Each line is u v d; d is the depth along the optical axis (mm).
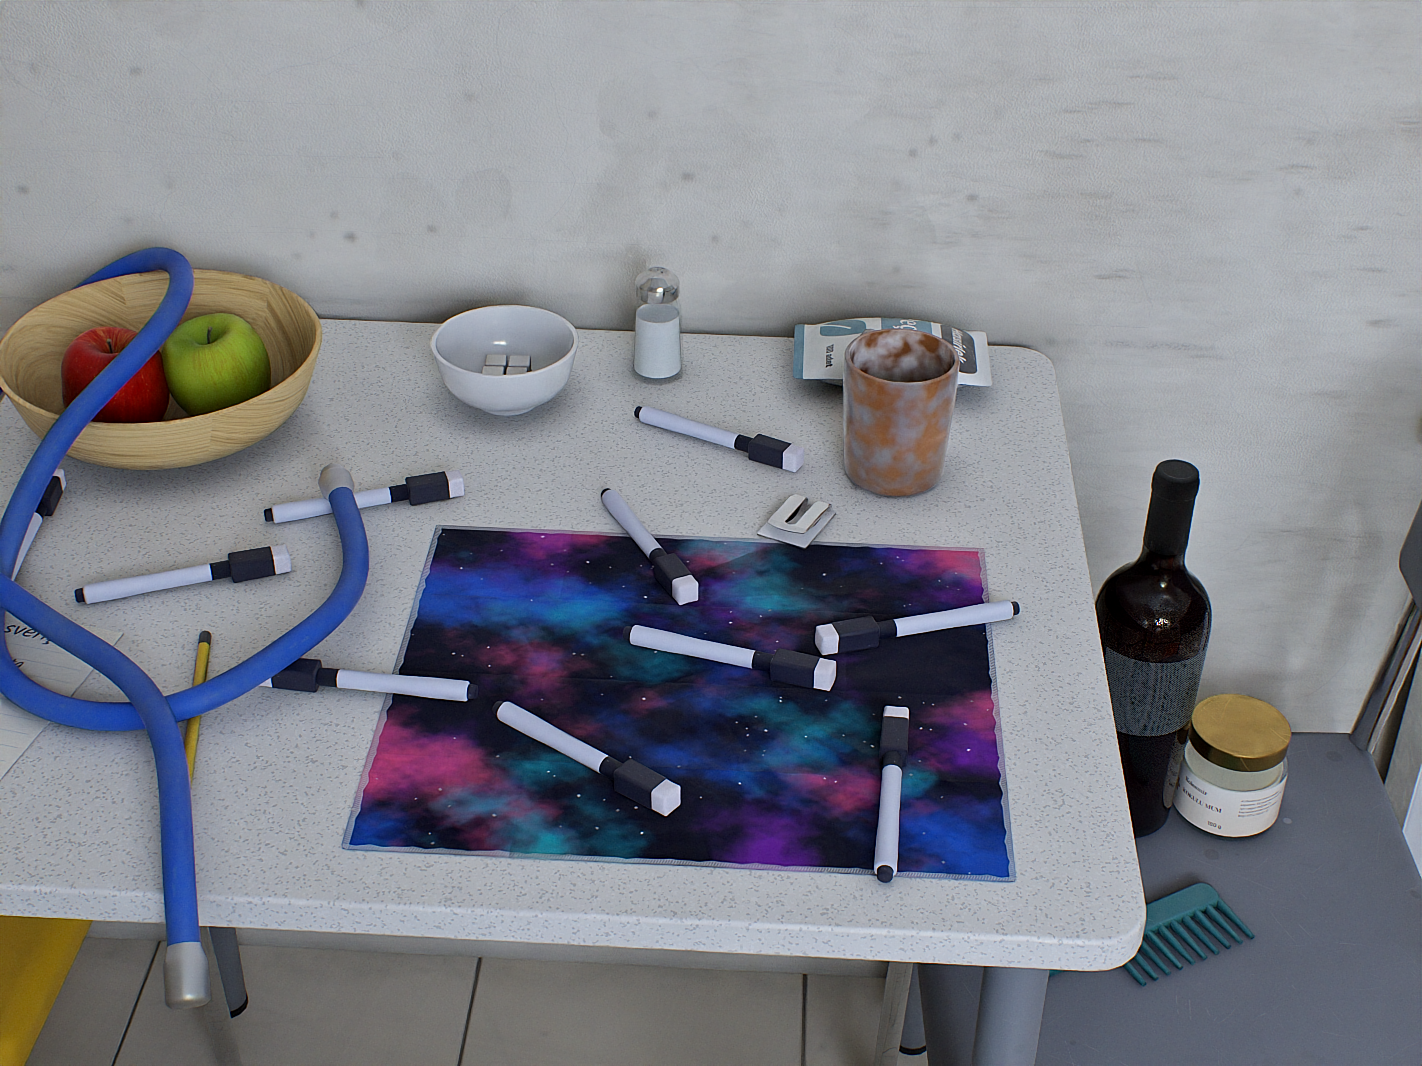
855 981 2054
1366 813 1556
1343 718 1834
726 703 1237
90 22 1522
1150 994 1401
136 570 1344
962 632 1299
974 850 1134
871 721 1225
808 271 1607
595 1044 1981
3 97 1561
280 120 1559
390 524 1392
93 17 1520
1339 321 1607
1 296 1661
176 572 1321
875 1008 2025
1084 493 1712
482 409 1518
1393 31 1471
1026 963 1091
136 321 1543
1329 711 1831
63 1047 1970
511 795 1166
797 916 1091
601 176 1571
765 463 1459
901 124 1533
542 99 1537
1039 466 1465
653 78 1523
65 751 1193
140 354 1382
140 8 1514
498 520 1398
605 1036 1990
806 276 1610
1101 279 1597
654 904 1097
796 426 1506
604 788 1172
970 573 1353
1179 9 1470
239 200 1600
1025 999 1166
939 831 1146
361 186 1587
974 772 1188
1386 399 1644
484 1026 1998
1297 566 1742
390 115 1551
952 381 1388
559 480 1441
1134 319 1616
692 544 1376
